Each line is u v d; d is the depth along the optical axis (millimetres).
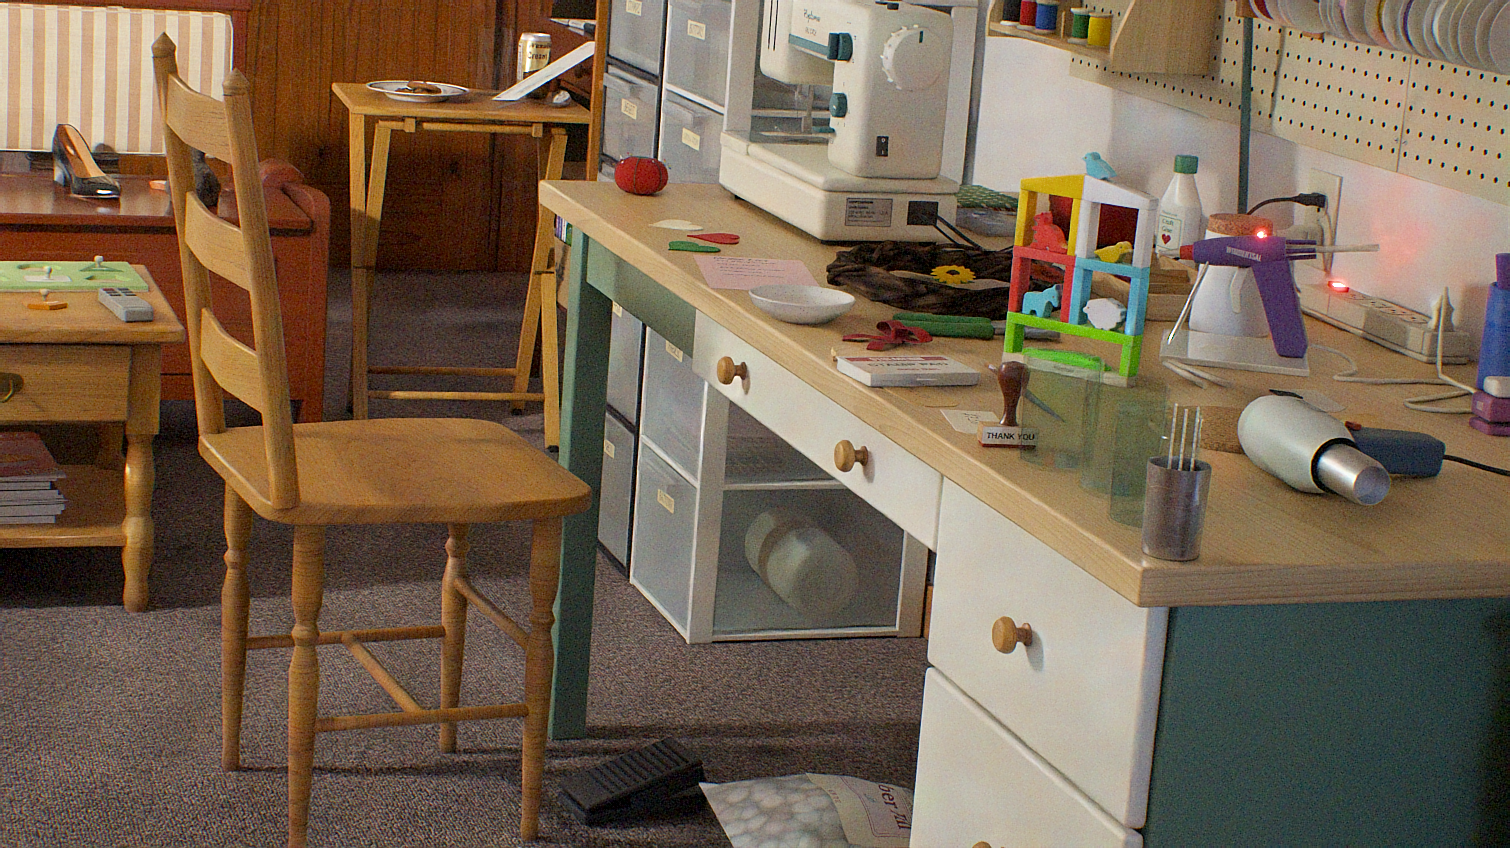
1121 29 3448
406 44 6964
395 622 4288
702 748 3842
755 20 4084
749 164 3579
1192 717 2146
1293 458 2300
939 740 2509
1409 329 2947
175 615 4241
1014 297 2746
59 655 4021
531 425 5606
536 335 6013
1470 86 2957
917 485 2556
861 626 4404
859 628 4393
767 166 3524
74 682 3913
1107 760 2190
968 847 2448
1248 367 2812
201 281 3460
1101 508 2229
